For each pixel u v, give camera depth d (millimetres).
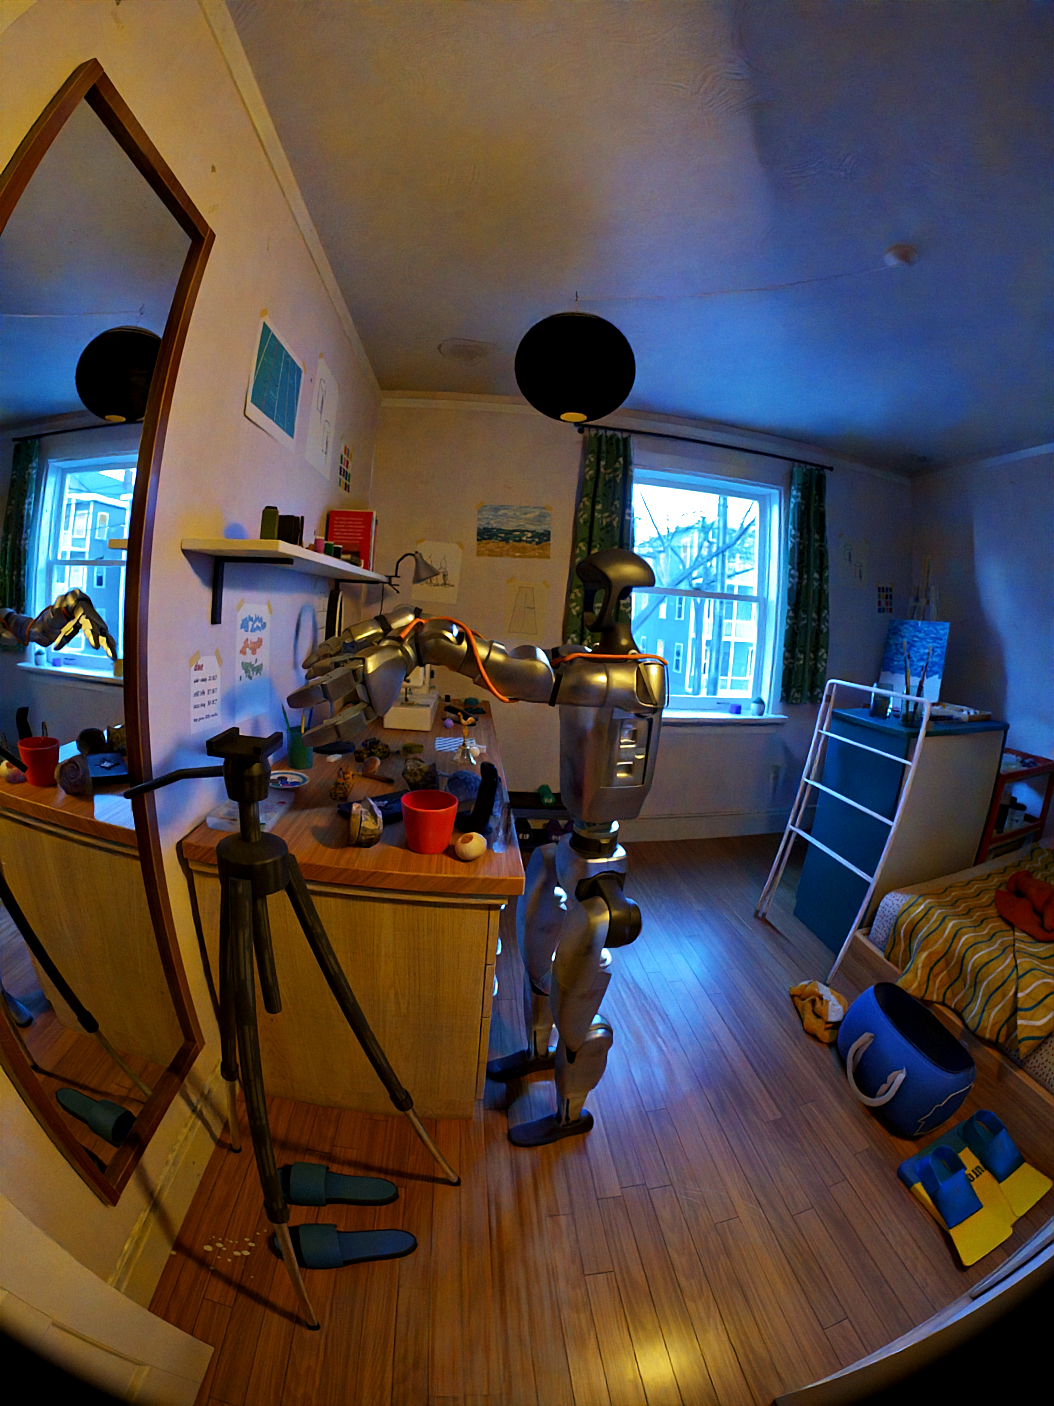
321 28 481
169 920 708
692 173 872
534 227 1179
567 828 2476
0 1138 192
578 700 747
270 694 1330
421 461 2474
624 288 1443
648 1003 1329
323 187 990
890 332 1298
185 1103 628
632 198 1008
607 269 1349
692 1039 1142
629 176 926
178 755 841
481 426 2479
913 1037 844
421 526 2489
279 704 1403
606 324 1352
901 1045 742
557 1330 292
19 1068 273
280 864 478
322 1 412
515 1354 235
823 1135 678
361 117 755
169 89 392
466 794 1152
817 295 1240
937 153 511
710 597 2680
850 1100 763
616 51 549
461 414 2472
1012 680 1803
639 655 766
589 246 1243
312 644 1710
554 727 2565
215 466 919
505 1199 640
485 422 2479
